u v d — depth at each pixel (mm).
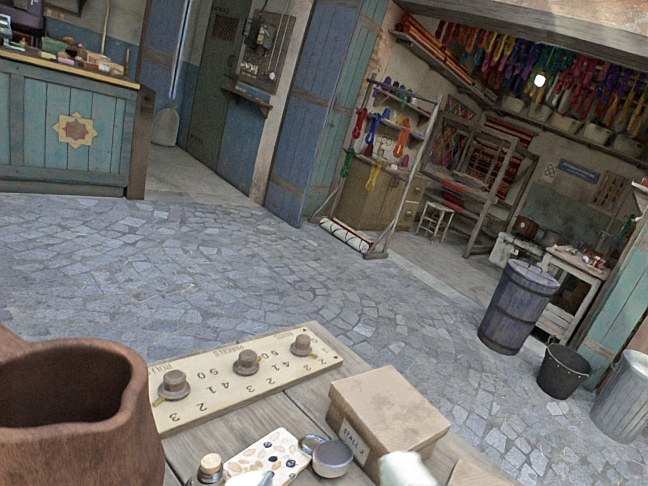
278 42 2933
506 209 5435
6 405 201
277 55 2956
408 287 3028
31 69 1586
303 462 389
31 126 1709
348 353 633
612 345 2469
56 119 1792
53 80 1688
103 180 2144
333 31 2664
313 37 2765
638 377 1994
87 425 176
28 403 217
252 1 3091
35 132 1737
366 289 2660
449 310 2932
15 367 199
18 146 1692
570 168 4886
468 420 1776
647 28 2183
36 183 1860
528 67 3511
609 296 2444
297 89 2919
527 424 1939
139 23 3194
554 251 2842
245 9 3158
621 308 2412
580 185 4872
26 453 158
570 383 2228
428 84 4131
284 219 3216
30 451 159
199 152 3833
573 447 1901
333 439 454
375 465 413
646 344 2380
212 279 1938
